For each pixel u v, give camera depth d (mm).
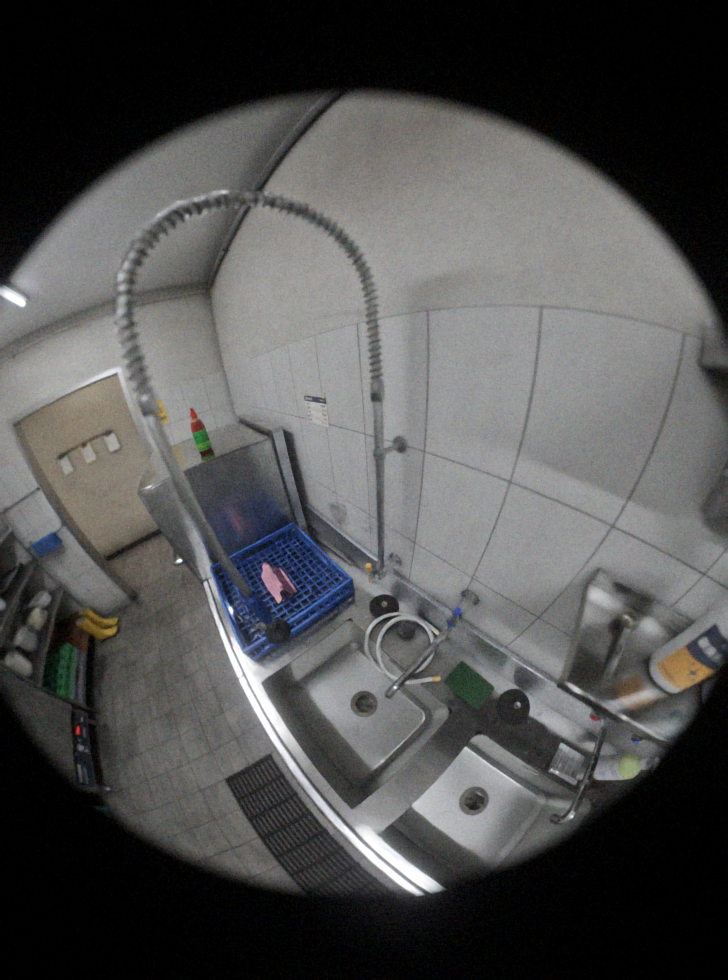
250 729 906
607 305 130
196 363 1440
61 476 1452
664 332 87
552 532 324
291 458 1155
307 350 654
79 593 1201
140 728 721
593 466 235
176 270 836
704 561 99
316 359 641
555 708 373
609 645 178
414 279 311
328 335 552
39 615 672
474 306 269
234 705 1027
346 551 1050
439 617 680
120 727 665
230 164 246
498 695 483
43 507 873
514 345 257
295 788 626
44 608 793
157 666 1159
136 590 1773
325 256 411
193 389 1513
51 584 974
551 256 146
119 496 2072
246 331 961
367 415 586
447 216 199
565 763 229
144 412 188
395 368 450
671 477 138
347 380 582
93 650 1097
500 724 405
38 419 1073
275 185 342
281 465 1034
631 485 193
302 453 1018
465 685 532
